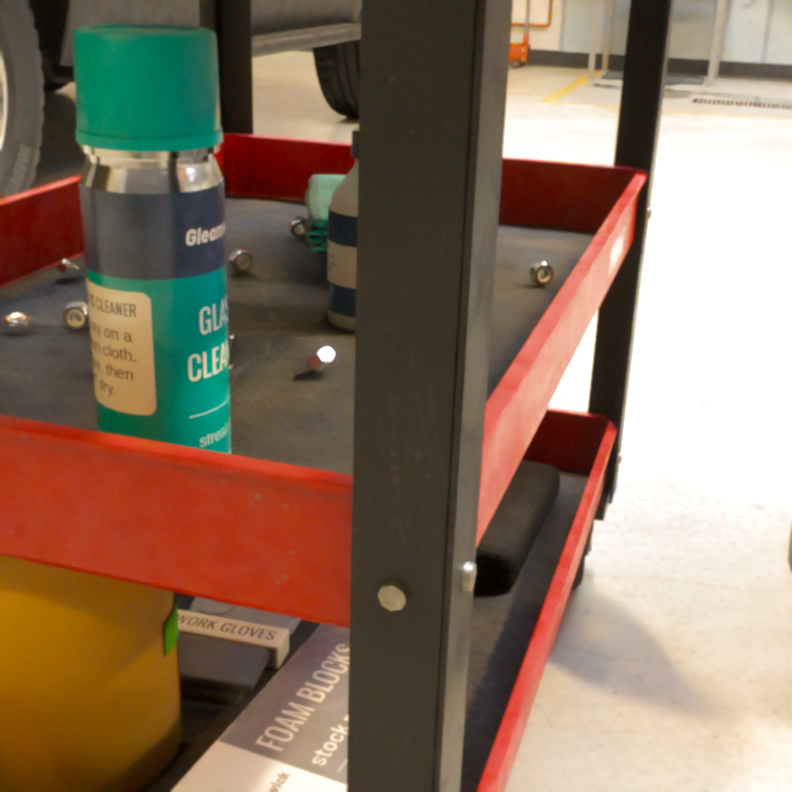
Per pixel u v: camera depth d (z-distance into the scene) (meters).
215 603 0.879
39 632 0.640
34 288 0.845
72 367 0.691
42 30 2.363
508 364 0.722
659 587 1.231
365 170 0.360
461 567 0.419
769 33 6.582
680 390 1.799
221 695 0.793
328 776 0.616
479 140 0.348
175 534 0.450
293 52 7.422
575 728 1.001
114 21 2.494
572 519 1.075
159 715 0.708
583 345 1.993
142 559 0.461
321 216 0.859
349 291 0.759
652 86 1.034
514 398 0.503
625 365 1.099
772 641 1.140
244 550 0.443
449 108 0.345
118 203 0.467
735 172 3.691
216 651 0.825
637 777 0.944
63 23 2.306
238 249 0.897
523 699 0.710
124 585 0.651
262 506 0.432
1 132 2.150
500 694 0.816
